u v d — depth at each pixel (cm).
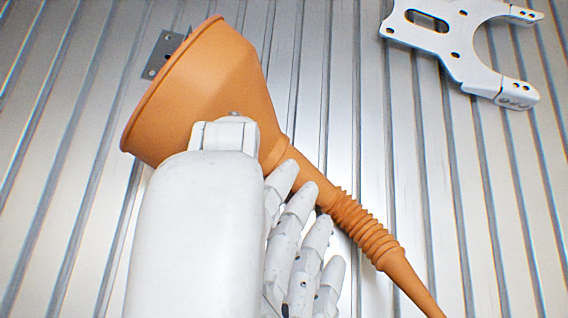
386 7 47.6
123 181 34.2
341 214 32.7
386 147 40.6
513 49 47.4
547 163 41.0
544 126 43.1
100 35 40.3
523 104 44.0
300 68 41.9
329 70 42.5
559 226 38.2
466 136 41.1
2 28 40.1
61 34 39.7
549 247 37.0
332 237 34.6
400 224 36.0
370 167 38.0
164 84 23.1
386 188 37.5
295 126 38.9
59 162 35.0
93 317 29.6
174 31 43.2
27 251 31.6
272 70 41.3
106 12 41.6
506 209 38.1
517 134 42.1
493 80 41.6
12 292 30.2
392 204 37.3
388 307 32.7
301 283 14.7
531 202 38.8
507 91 41.0
